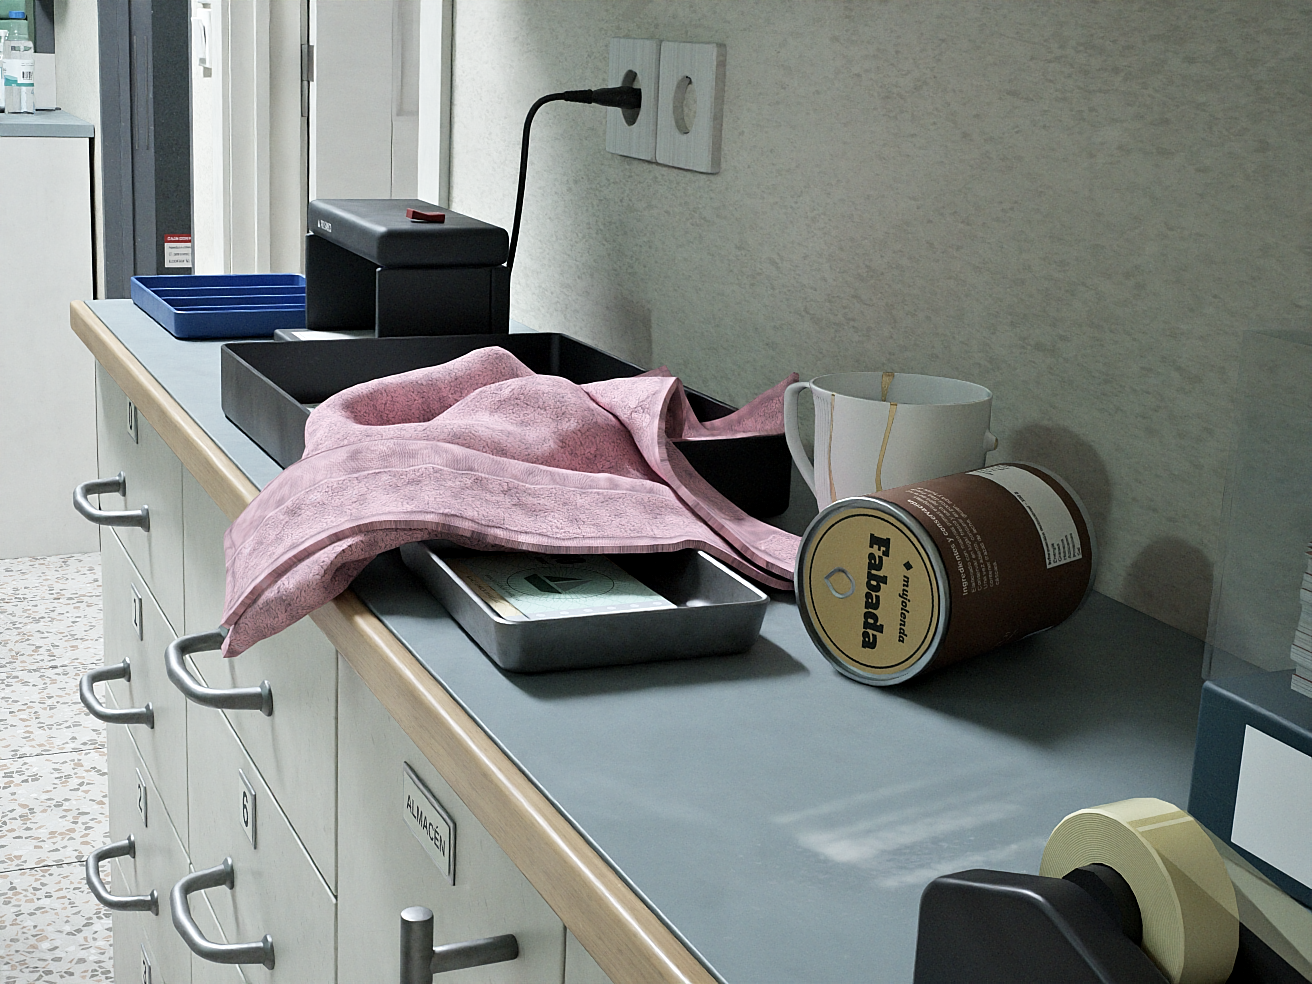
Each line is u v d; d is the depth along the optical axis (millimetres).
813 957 525
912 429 838
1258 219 778
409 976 672
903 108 1021
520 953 687
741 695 728
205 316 1429
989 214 954
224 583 1149
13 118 3828
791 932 539
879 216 1051
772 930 540
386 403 949
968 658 783
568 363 1257
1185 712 732
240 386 1122
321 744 946
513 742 670
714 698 723
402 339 1222
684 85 1265
